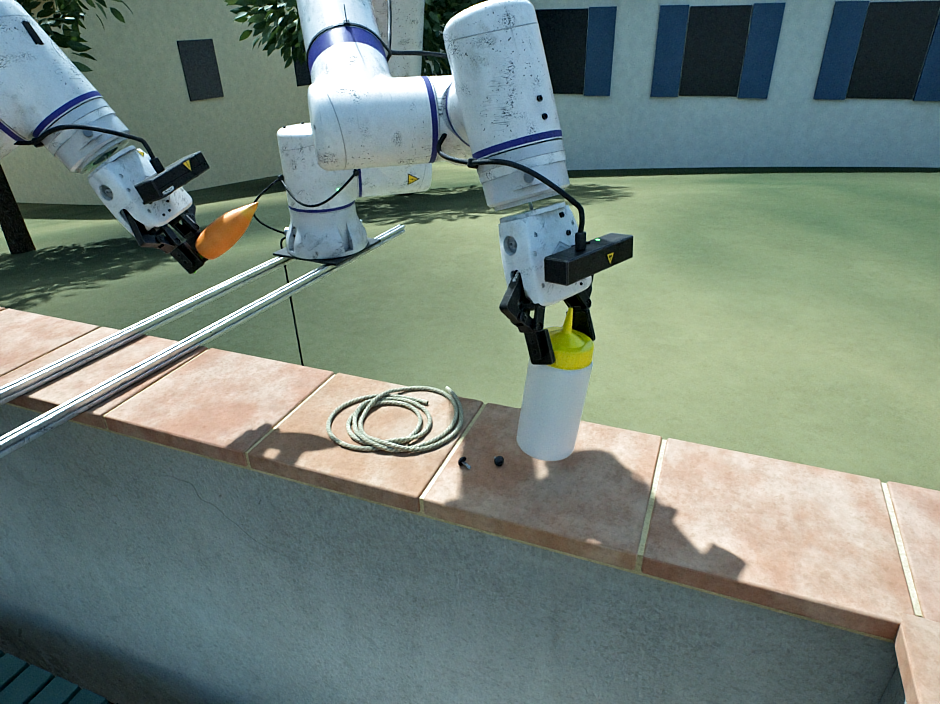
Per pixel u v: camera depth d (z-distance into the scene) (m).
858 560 0.695
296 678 1.186
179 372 1.089
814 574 0.679
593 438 0.900
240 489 0.967
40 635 1.579
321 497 0.902
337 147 0.714
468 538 0.828
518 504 0.783
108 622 1.386
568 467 0.844
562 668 0.882
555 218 0.686
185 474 1.003
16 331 1.246
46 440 1.115
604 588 0.779
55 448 1.116
